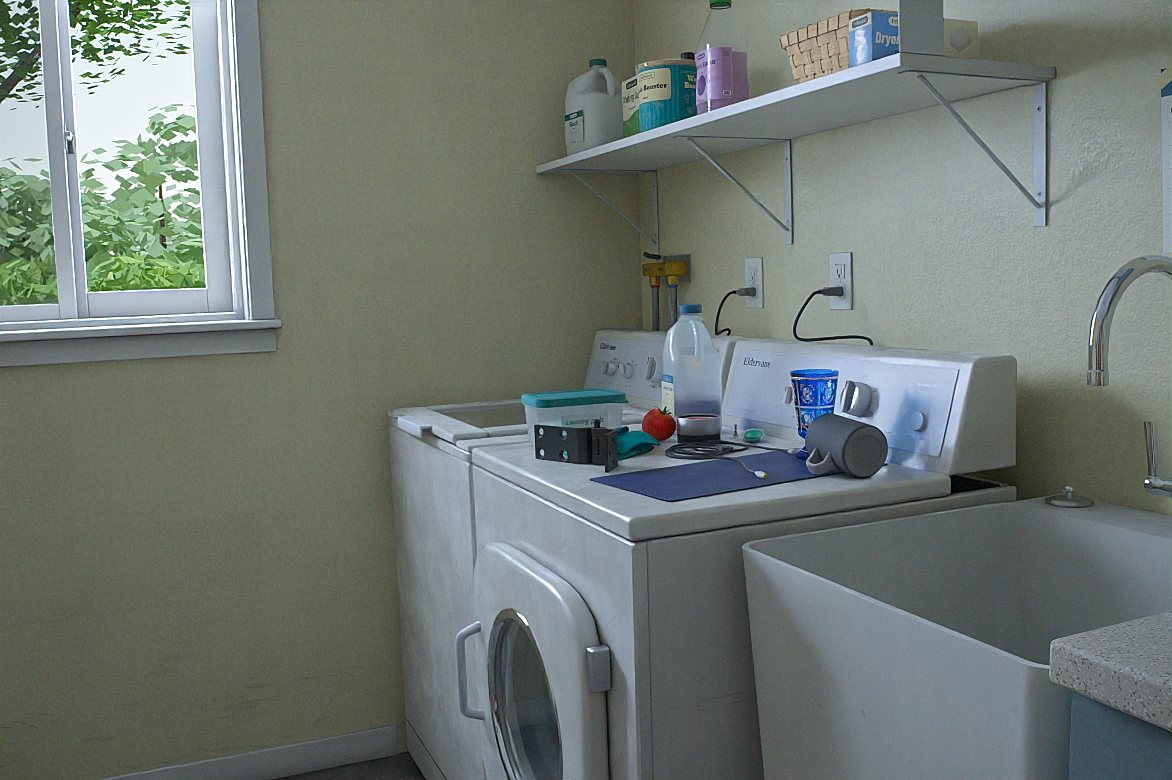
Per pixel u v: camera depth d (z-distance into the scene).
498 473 1.817
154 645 2.472
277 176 2.496
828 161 2.097
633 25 2.832
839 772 1.205
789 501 1.433
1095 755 0.837
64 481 2.363
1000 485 1.611
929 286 1.857
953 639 0.997
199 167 2.548
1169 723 0.746
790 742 1.297
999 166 1.569
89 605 2.406
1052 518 1.482
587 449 1.743
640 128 2.306
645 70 2.263
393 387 2.653
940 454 1.572
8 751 2.359
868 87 1.608
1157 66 1.404
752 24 2.308
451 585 2.168
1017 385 1.685
